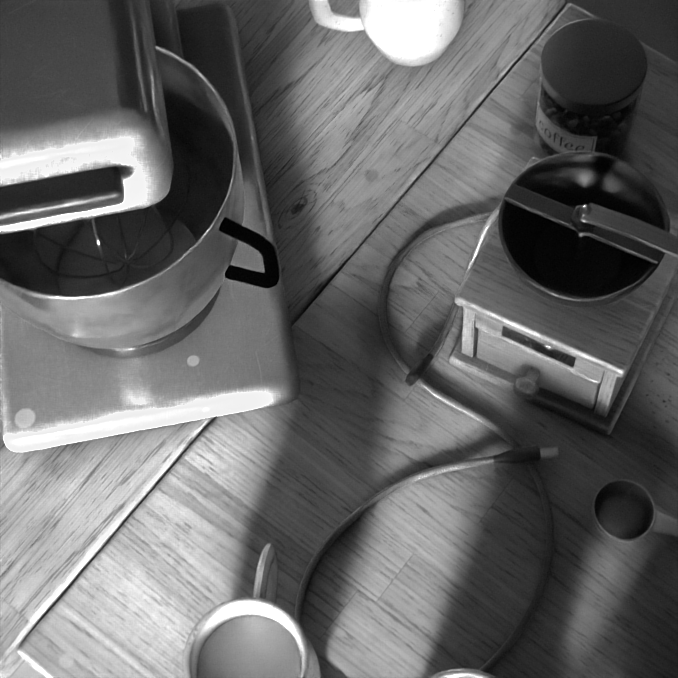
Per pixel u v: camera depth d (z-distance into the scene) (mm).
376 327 1075
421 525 1012
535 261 966
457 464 1022
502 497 1017
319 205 1119
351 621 987
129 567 1011
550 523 1002
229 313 1048
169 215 1075
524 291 964
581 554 998
